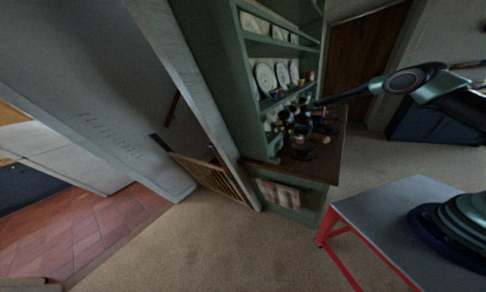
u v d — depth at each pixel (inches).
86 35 29.82
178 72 14.83
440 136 56.66
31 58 25.27
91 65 31.26
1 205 71.53
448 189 15.71
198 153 61.91
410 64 55.52
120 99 36.52
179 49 14.43
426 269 10.45
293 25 35.82
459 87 8.01
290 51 26.26
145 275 35.70
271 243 36.78
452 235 10.27
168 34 13.32
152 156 46.08
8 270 44.69
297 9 27.80
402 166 52.20
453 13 43.49
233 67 14.20
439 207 11.75
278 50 22.62
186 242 41.60
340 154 22.86
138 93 39.43
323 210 42.37
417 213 12.84
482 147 53.06
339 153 23.17
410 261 11.01
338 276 28.61
